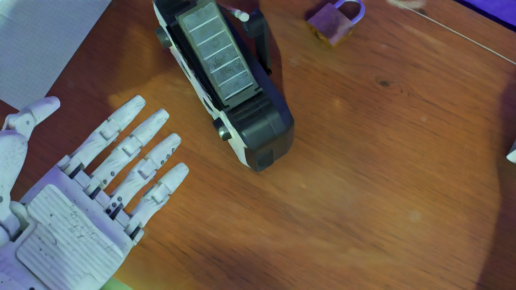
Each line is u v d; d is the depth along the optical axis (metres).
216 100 0.534
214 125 0.549
